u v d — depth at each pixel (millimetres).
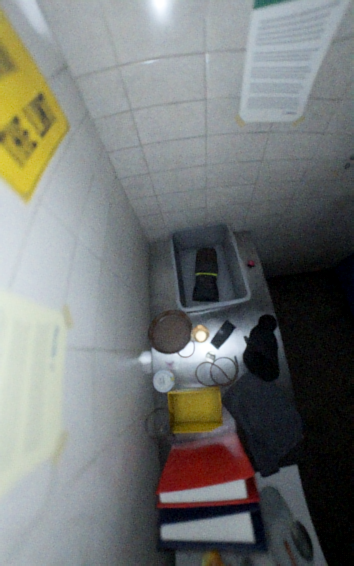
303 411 1291
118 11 267
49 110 261
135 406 510
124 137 504
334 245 1313
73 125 346
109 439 333
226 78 382
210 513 329
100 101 398
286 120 486
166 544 309
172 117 469
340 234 1163
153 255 991
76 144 363
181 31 294
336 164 638
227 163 632
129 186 678
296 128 511
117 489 304
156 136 516
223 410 662
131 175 634
